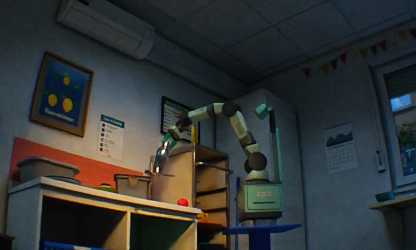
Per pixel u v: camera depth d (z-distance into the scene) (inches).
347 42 126.50
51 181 55.54
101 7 95.81
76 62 93.77
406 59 111.15
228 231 69.45
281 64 142.97
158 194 95.48
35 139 78.39
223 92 139.98
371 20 112.86
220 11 112.74
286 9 110.86
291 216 112.22
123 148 98.59
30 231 53.42
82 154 87.74
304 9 110.75
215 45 131.38
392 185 103.96
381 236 97.66
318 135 126.59
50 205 75.61
